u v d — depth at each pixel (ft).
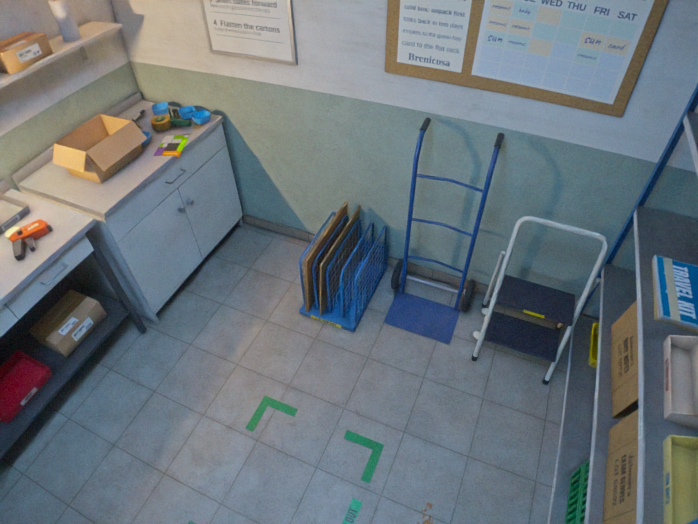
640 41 5.123
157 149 7.850
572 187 6.859
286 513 6.359
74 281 8.524
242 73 7.909
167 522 6.241
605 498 4.735
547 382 7.726
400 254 9.468
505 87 6.211
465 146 7.147
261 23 7.036
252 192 10.025
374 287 9.247
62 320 7.374
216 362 8.155
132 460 6.873
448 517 6.301
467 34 5.927
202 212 9.055
